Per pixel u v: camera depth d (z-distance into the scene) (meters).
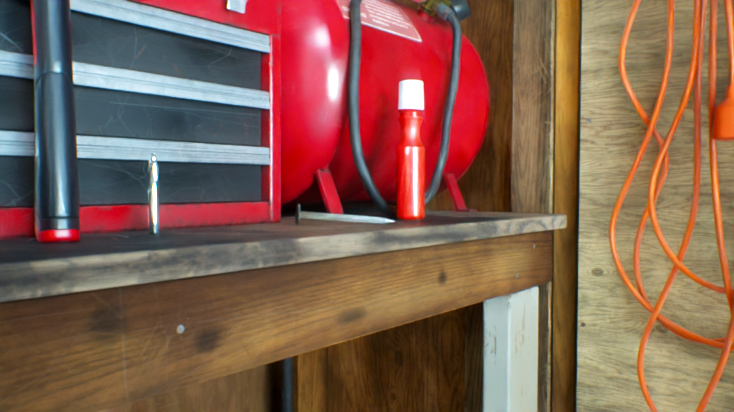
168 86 0.561
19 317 0.342
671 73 0.818
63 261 0.340
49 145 0.422
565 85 0.926
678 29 0.812
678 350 0.821
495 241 0.767
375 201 0.740
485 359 0.824
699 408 0.750
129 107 0.545
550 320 0.950
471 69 0.959
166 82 0.558
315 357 1.307
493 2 1.088
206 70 0.606
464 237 0.669
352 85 0.713
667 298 0.828
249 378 1.338
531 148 0.959
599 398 0.885
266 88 0.657
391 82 0.791
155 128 0.565
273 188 0.660
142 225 0.543
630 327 0.857
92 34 0.518
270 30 0.652
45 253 0.362
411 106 0.722
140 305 0.398
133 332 0.395
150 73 0.548
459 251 0.701
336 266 0.542
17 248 0.394
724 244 0.786
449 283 0.686
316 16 0.721
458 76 0.878
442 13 0.897
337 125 0.734
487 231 0.708
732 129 0.707
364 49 0.754
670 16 0.789
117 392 0.387
